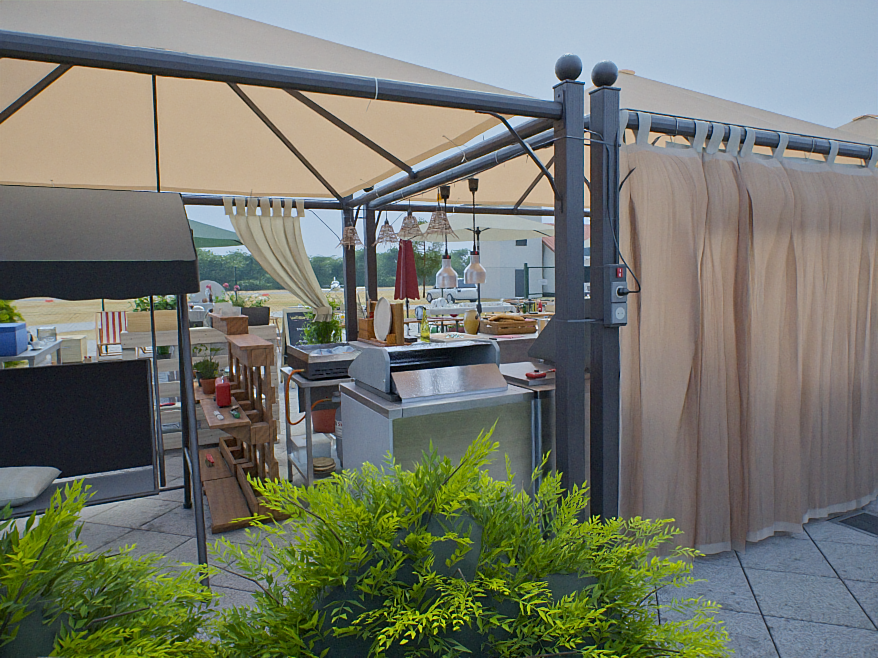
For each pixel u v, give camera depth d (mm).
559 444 2452
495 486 1375
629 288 2567
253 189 4608
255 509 3254
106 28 1976
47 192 2938
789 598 2444
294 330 7748
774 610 2360
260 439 3244
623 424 2569
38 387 2880
